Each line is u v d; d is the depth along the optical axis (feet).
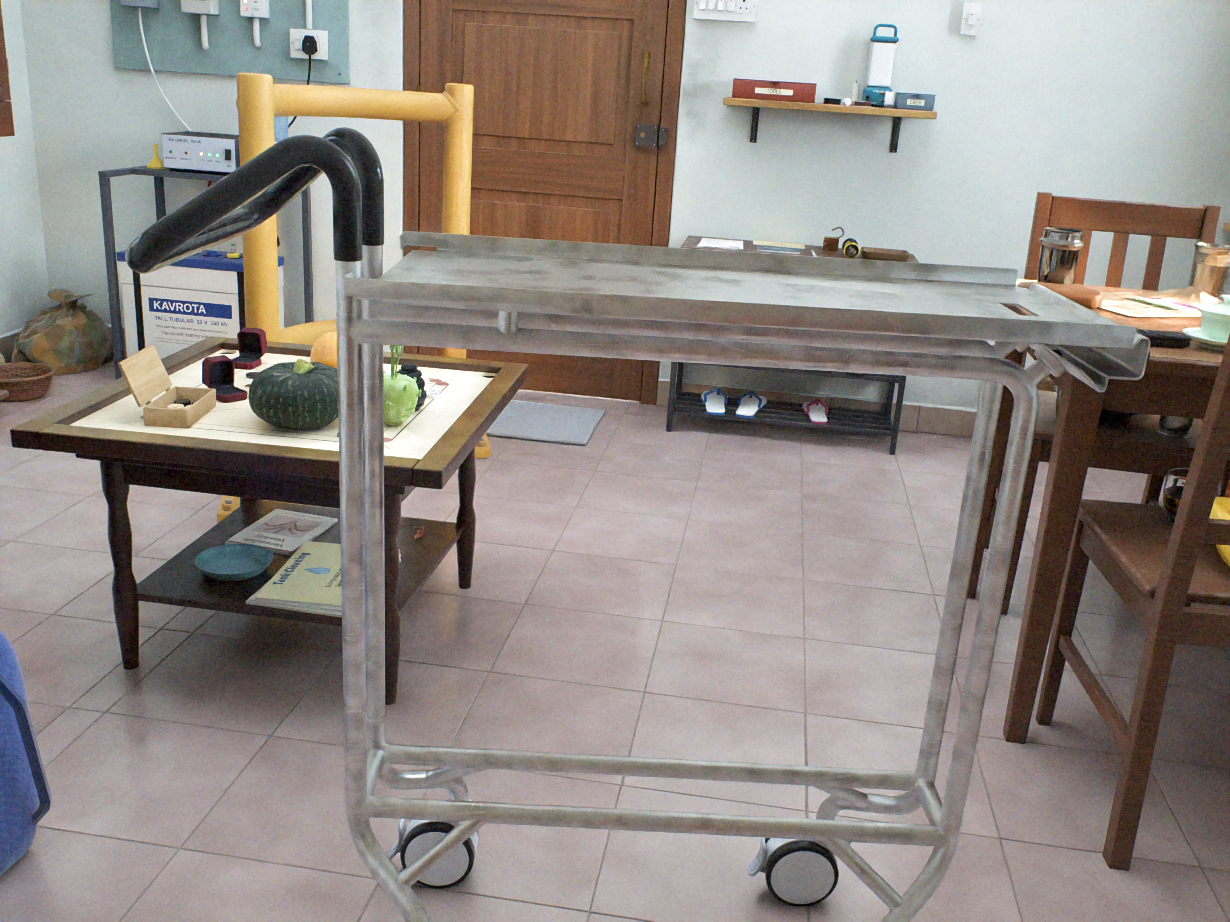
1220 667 7.941
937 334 3.510
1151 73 11.548
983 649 4.227
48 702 6.603
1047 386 12.260
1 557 8.400
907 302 4.033
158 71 13.044
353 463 3.991
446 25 12.429
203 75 12.982
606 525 9.738
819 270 4.544
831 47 11.915
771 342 4.241
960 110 11.920
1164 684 5.492
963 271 4.545
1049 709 7.011
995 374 3.889
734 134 12.328
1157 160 11.791
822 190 12.375
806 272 4.544
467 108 10.330
